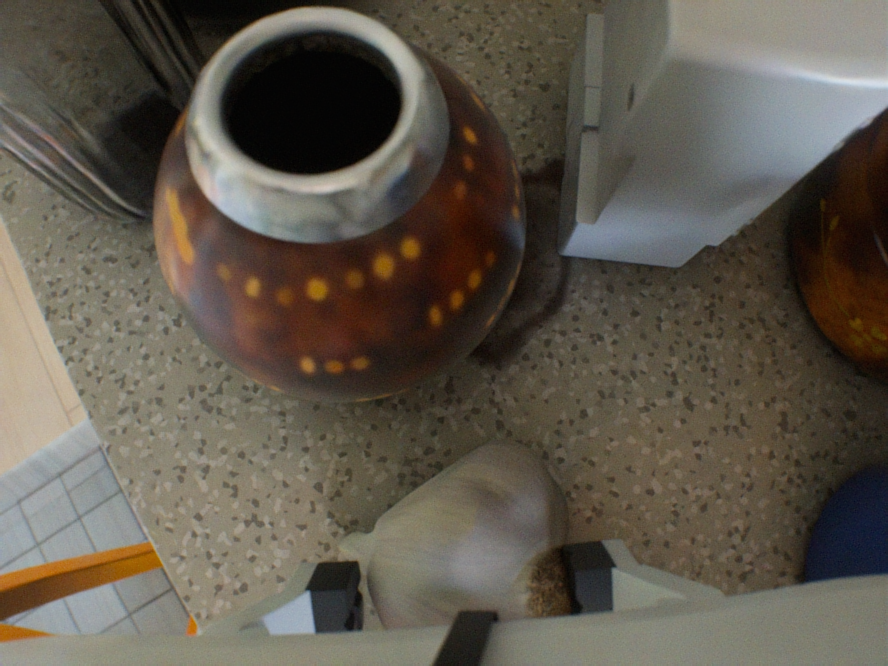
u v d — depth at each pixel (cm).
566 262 19.1
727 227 15.4
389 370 12.9
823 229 16.7
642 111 11.1
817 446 17.9
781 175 12.5
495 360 18.4
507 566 12.6
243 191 9.7
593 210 16.3
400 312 11.7
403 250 11.0
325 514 17.4
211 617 16.7
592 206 16.3
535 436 17.9
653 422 18.0
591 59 17.4
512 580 12.7
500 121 20.2
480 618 9.2
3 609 41.7
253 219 10.1
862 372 18.4
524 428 18.0
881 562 13.7
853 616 8.1
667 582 11.4
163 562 17.0
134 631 98.8
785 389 18.3
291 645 8.9
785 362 18.5
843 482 17.6
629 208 15.0
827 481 17.7
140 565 62.8
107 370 18.2
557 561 13.7
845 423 18.1
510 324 18.7
